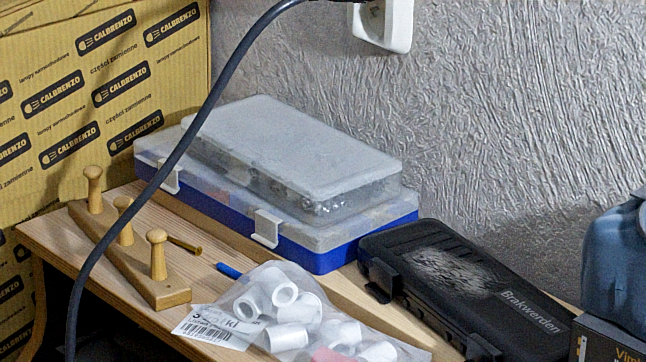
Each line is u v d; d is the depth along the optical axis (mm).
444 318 1116
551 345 1063
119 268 1256
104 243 1236
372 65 1297
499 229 1238
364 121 1331
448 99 1235
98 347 1392
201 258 1283
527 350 1056
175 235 1322
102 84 1373
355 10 1265
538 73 1146
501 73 1177
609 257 976
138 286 1221
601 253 982
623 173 1111
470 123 1224
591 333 992
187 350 1161
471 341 1075
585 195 1149
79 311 1399
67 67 1335
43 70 1316
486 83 1194
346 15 1303
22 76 1302
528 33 1141
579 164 1143
